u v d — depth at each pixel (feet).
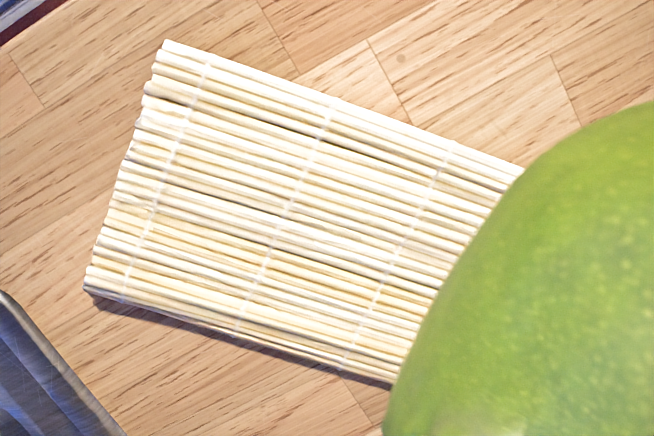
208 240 1.092
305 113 1.022
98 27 0.992
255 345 1.196
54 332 1.169
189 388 1.221
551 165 0.194
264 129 1.030
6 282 1.131
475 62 1.039
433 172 1.068
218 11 0.994
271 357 1.206
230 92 1.002
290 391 1.233
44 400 1.209
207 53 0.989
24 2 1.605
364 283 1.137
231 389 1.226
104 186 1.080
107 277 1.088
